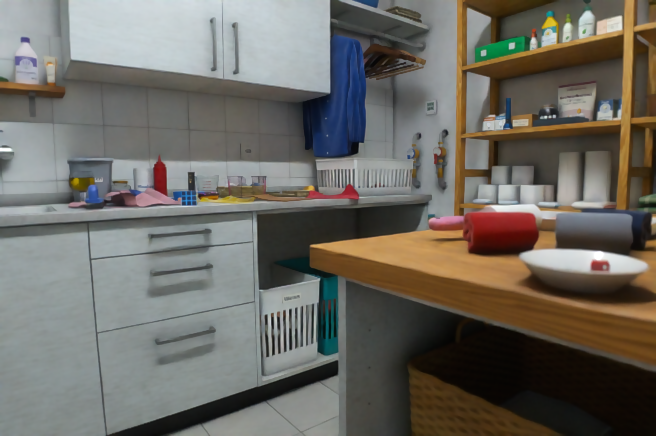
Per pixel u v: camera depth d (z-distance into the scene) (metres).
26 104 1.673
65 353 1.319
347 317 0.637
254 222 1.703
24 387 1.254
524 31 2.160
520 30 2.177
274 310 1.822
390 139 2.971
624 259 0.386
